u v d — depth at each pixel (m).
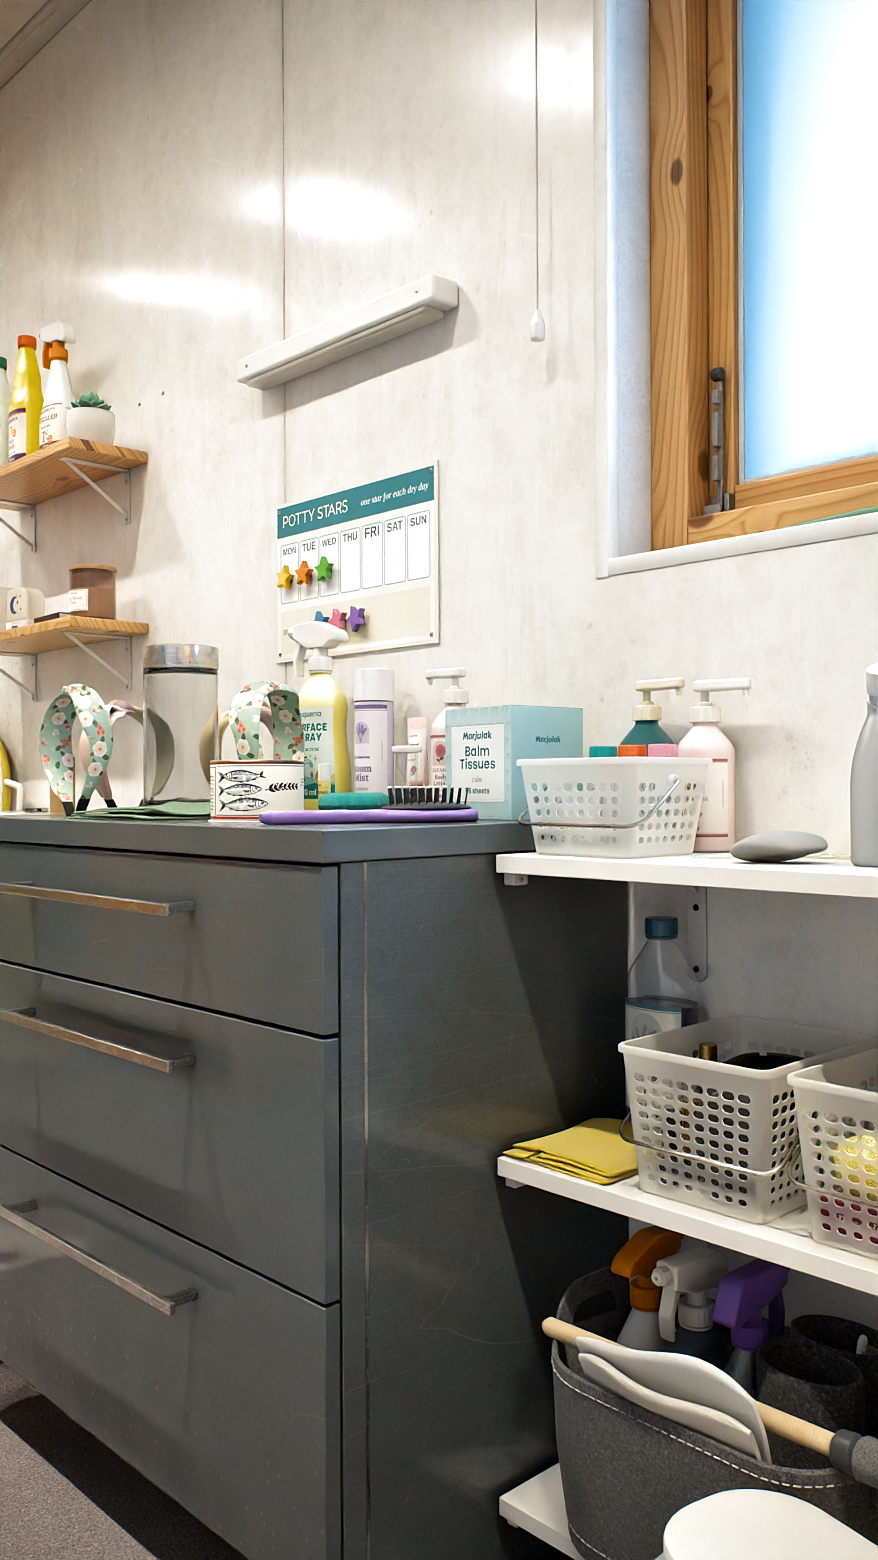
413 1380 1.156
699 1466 1.013
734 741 1.280
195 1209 1.238
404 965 1.149
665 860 1.116
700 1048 1.167
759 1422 0.983
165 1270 1.281
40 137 2.443
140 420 2.164
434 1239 1.175
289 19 1.838
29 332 2.483
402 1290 1.146
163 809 1.510
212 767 1.327
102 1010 1.377
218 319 1.982
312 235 1.800
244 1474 1.177
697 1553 0.878
